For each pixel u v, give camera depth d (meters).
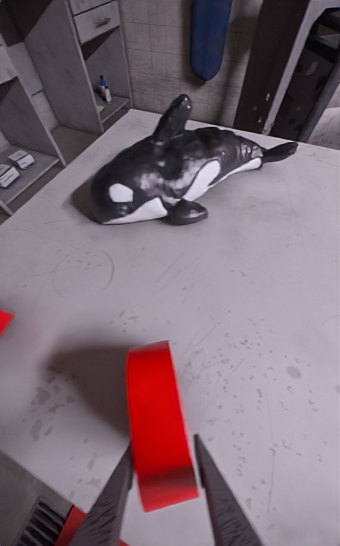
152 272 0.309
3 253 0.332
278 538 0.176
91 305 0.285
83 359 0.251
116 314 0.278
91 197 0.321
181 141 0.322
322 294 0.287
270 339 0.258
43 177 1.631
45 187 0.412
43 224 0.362
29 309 0.284
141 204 0.320
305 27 0.585
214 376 0.239
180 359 0.249
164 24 1.561
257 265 0.312
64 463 0.203
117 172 0.295
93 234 0.349
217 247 0.330
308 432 0.212
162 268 0.313
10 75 1.106
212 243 0.334
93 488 0.194
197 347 0.255
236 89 1.704
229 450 0.206
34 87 1.689
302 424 0.215
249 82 0.846
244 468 0.199
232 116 1.875
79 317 0.277
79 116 1.851
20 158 1.475
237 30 1.434
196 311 0.278
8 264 0.322
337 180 0.405
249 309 0.278
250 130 0.987
